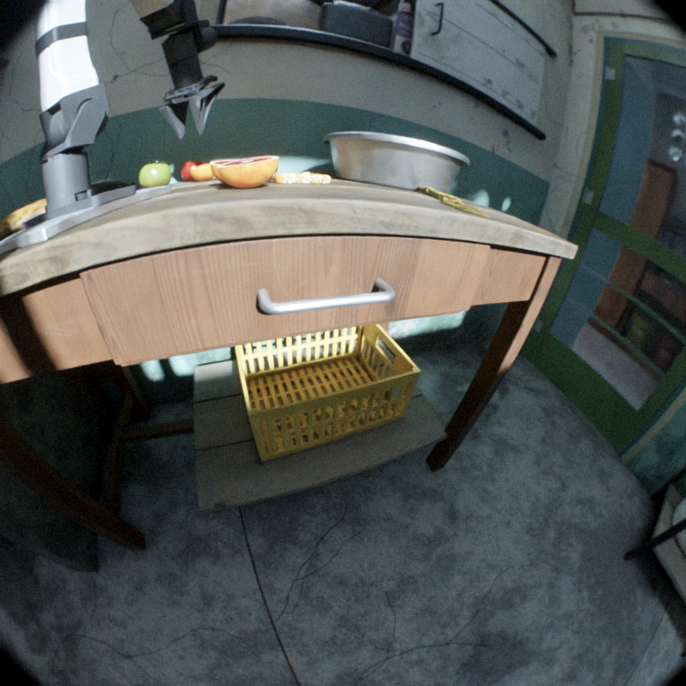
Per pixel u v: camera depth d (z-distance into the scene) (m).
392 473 0.859
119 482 0.533
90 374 0.711
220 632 0.383
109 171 0.428
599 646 0.244
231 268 0.207
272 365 0.871
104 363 0.734
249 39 0.362
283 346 1.049
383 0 1.175
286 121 0.565
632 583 0.382
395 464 0.888
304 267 0.235
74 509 0.294
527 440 0.997
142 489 0.650
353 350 1.054
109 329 0.182
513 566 0.577
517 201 1.046
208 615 0.413
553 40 0.464
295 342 1.061
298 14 0.972
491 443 0.982
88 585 0.329
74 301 0.161
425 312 0.335
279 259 0.220
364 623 0.465
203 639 0.352
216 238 0.177
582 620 0.355
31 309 0.135
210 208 0.161
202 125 0.344
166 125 0.435
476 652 0.370
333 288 0.261
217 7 0.253
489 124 0.747
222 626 0.399
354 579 0.568
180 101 0.277
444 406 1.131
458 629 0.438
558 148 0.909
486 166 0.872
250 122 0.530
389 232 0.233
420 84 0.590
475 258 0.311
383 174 0.441
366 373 0.950
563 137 0.853
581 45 0.428
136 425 0.834
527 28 0.418
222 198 0.185
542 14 0.359
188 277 0.194
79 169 0.153
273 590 0.514
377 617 0.480
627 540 0.540
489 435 1.015
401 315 0.321
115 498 0.482
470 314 1.419
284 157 0.632
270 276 0.226
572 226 1.016
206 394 0.787
